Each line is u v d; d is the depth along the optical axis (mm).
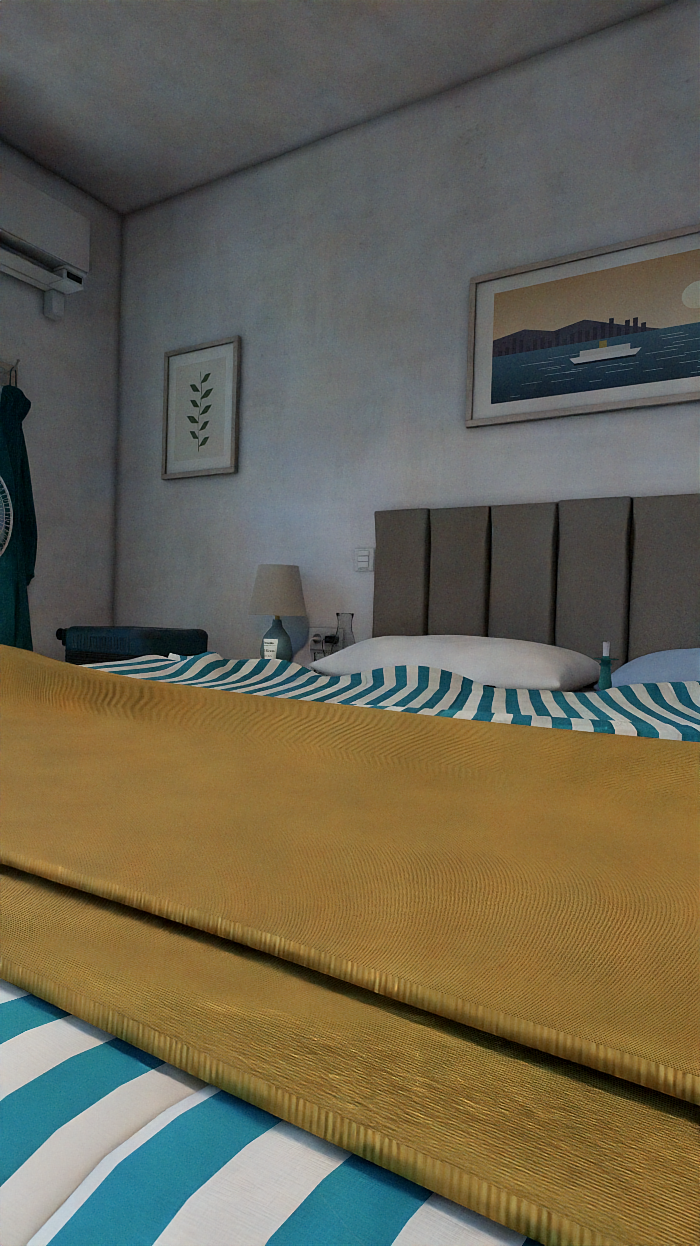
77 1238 172
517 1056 238
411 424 2500
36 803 521
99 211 3160
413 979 260
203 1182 184
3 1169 192
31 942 296
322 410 2695
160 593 3143
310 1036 238
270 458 2824
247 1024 242
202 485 3013
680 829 503
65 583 3075
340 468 2653
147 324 3186
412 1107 203
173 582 3102
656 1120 207
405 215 2512
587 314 2170
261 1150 196
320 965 277
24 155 2843
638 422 2109
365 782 617
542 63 2258
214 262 2978
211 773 639
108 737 795
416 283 2490
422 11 2116
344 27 2182
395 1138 188
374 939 302
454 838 473
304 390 2739
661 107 2076
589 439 2183
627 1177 181
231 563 2930
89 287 3129
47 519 2989
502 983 267
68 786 580
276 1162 192
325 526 2688
